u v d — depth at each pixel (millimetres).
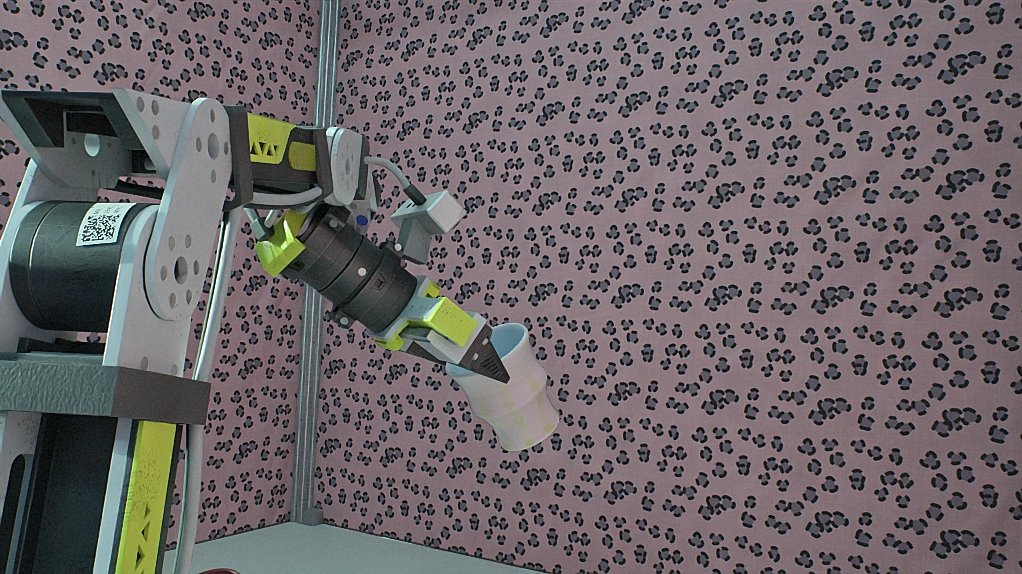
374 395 1503
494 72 1413
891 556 1043
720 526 1158
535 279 1343
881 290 1070
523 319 1349
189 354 1359
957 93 1040
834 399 1091
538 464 1316
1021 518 973
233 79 1430
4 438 331
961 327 1020
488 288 1389
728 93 1195
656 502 1209
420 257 658
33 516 347
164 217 338
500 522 1345
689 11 1235
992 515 989
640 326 1241
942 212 1039
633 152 1267
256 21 1472
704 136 1210
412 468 1446
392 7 1545
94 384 313
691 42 1230
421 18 1507
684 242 1214
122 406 315
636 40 1278
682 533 1186
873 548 1054
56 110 343
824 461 1092
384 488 1476
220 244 400
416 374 1456
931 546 1020
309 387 1552
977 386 1006
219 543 1383
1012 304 993
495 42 1417
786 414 1122
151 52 1293
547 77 1357
